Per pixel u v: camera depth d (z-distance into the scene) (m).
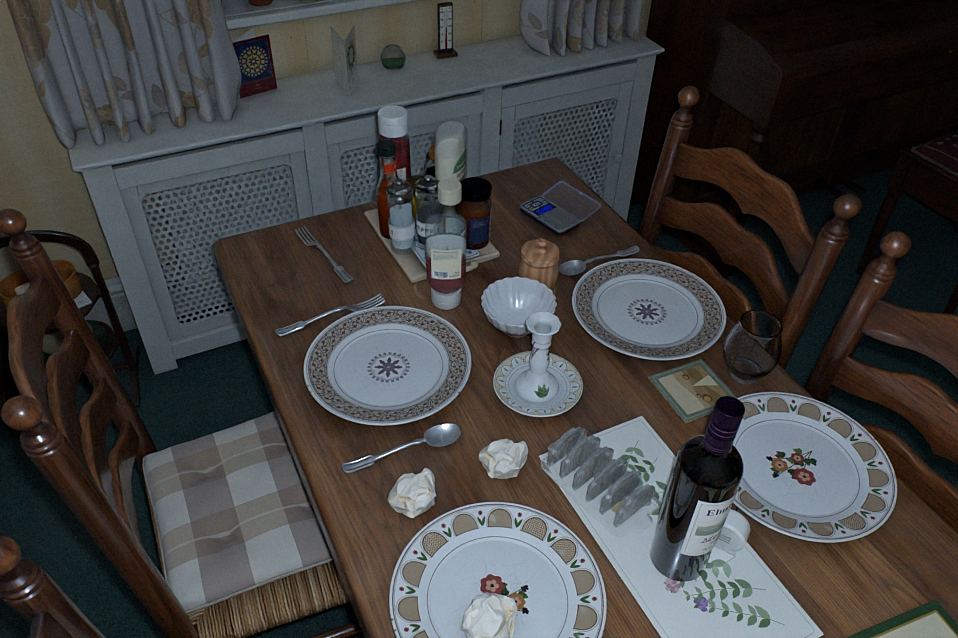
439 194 1.378
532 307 1.377
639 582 1.010
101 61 1.771
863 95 2.347
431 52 2.315
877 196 3.084
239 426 1.495
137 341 2.394
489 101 2.226
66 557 1.855
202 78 1.910
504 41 2.385
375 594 0.994
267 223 2.184
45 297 1.150
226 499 1.365
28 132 1.971
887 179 3.179
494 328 1.362
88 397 2.224
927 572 1.035
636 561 1.032
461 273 1.349
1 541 0.722
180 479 1.396
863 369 1.214
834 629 0.974
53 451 0.882
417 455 1.157
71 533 1.903
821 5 2.392
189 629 1.211
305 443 1.169
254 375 2.301
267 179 2.261
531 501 1.102
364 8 2.123
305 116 2.014
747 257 1.416
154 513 1.370
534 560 1.024
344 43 2.008
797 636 0.962
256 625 1.272
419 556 1.013
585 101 2.385
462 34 2.340
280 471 1.405
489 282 1.454
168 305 2.190
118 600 1.779
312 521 1.341
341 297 1.413
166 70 1.863
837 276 2.707
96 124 1.860
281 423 1.245
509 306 1.383
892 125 2.985
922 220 2.970
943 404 1.123
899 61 2.321
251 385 2.272
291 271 1.464
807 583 1.019
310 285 1.436
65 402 1.113
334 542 1.056
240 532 1.327
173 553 1.293
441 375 1.261
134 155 1.857
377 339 1.323
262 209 2.150
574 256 1.518
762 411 1.214
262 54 2.045
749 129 2.637
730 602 0.993
